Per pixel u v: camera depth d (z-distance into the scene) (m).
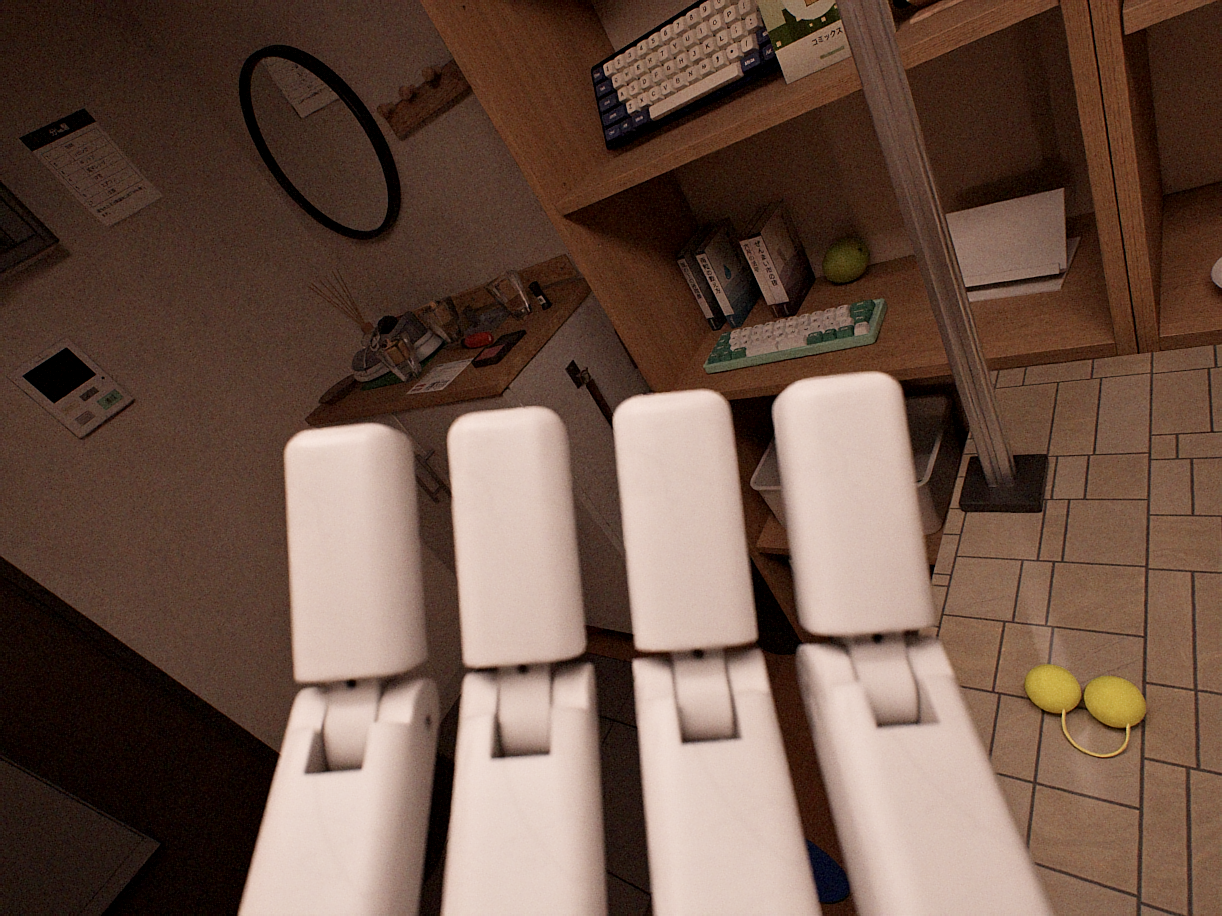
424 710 0.078
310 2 1.230
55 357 1.347
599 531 1.364
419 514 1.807
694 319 1.122
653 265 1.048
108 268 1.439
